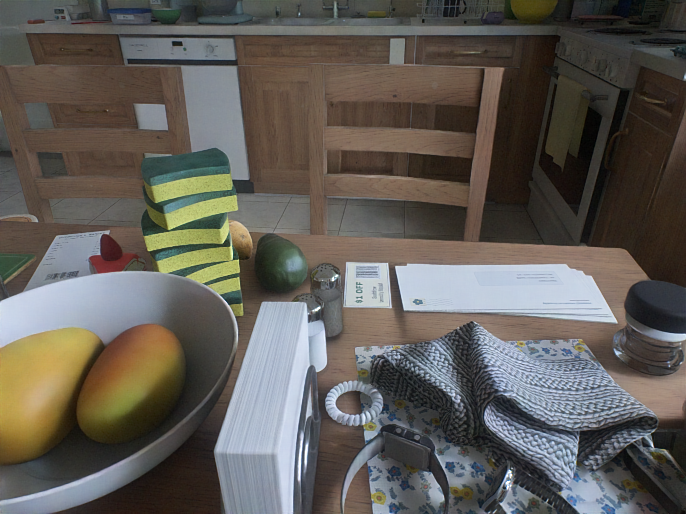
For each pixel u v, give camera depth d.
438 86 1.036
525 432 0.413
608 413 0.413
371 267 0.693
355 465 0.389
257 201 2.814
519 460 0.405
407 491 0.390
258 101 2.569
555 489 0.385
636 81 1.522
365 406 0.468
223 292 0.591
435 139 1.075
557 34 2.208
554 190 2.112
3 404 0.367
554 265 0.685
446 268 0.680
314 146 1.126
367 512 0.376
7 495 0.364
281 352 0.345
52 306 0.508
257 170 2.752
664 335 0.482
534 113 2.435
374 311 0.603
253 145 2.682
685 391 0.484
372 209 2.702
